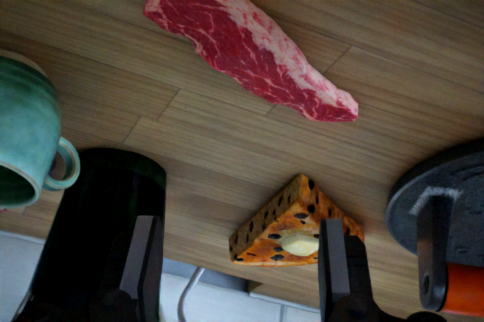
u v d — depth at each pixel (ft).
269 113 1.436
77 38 1.297
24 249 2.173
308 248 1.787
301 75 1.257
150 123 1.525
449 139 1.440
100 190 1.576
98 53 1.329
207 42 1.208
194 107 1.450
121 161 1.616
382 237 1.887
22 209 2.013
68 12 1.236
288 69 1.248
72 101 1.485
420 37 1.183
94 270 1.480
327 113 1.350
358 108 1.383
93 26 1.261
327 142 1.506
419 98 1.331
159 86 1.399
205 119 1.484
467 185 1.549
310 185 1.641
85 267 1.481
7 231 2.164
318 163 1.587
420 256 1.611
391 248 1.942
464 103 1.328
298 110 1.360
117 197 1.571
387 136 1.457
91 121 1.547
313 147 1.530
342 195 1.707
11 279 2.127
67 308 1.430
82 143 1.637
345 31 1.193
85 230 1.527
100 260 1.493
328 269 0.745
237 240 1.950
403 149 1.494
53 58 1.360
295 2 1.146
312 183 1.642
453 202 1.571
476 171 1.494
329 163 1.581
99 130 1.576
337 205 1.756
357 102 1.366
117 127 1.556
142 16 1.222
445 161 1.459
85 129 1.580
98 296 0.714
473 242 1.796
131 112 1.495
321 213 1.681
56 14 1.245
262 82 1.281
